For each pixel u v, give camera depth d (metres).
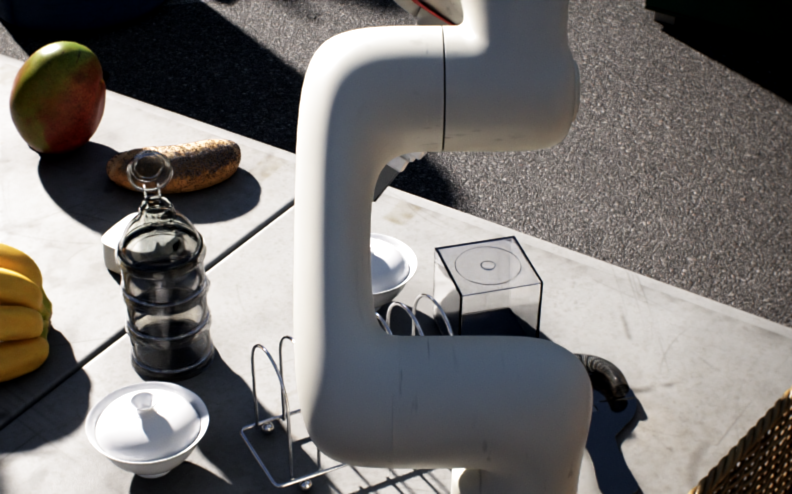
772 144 3.035
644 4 3.634
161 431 1.111
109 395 1.161
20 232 1.448
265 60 3.384
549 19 0.860
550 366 0.817
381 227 1.446
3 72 1.748
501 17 0.858
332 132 0.850
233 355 1.278
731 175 2.929
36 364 1.251
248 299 1.347
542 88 0.858
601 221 2.790
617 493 1.113
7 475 1.149
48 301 1.300
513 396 0.809
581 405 0.822
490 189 2.893
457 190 2.891
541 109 0.862
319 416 0.821
